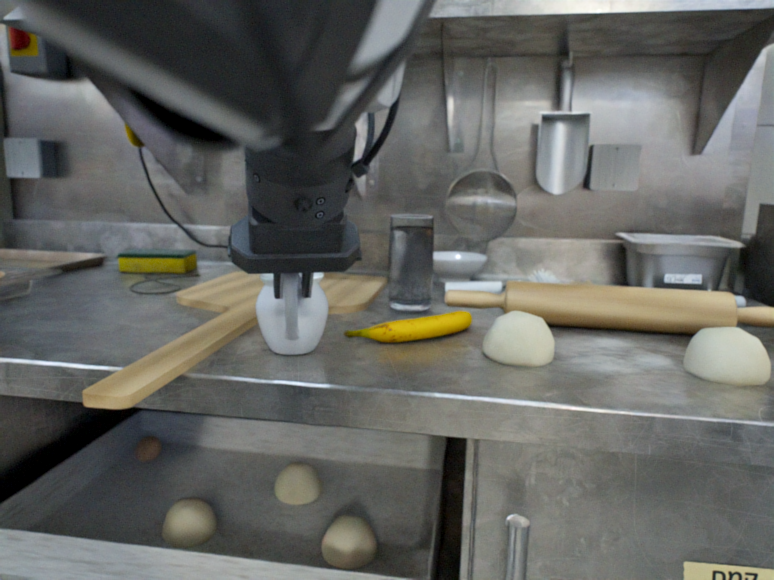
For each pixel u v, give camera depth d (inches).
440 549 37.97
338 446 43.26
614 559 22.03
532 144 45.87
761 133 42.95
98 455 40.40
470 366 24.49
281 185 17.80
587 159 41.81
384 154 48.02
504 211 47.19
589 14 32.98
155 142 45.04
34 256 51.16
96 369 23.58
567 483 21.81
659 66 43.30
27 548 29.93
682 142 43.98
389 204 48.71
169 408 23.30
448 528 40.27
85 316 31.67
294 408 22.34
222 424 44.45
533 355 24.47
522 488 22.15
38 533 29.68
